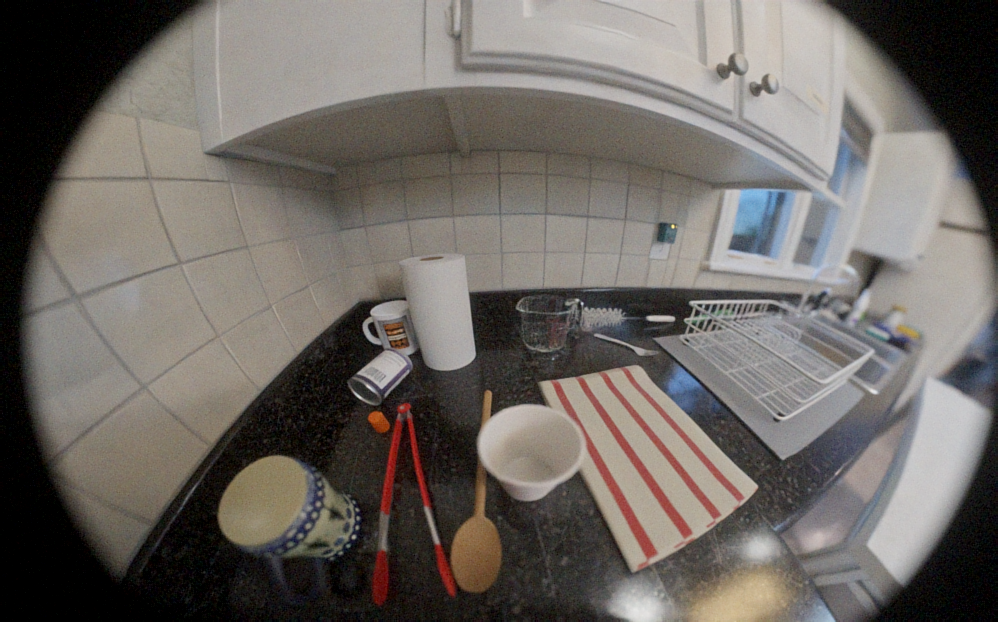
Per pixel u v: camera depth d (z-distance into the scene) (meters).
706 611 0.077
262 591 0.075
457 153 0.386
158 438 0.081
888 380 0.250
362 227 0.443
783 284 0.690
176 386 0.111
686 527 0.155
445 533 0.176
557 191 0.456
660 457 0.244
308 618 0.069
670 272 0.603
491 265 0.540
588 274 0.581
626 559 0.139
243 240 0.196
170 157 0.074
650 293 0.618
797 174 0.192
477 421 0.325
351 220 0.428
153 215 0.079
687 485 0.201
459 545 0.161
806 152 0.154
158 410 0.088
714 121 0.160
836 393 0.270
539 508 0.204
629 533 0.162
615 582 0.123
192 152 0.093
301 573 0.105
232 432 0.159
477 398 0.370
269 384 0.241
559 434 0.217
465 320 0.411
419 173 0.399
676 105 0.153
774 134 0.147
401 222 0.453
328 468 0.228
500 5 0.078
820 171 0.173
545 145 0.362
